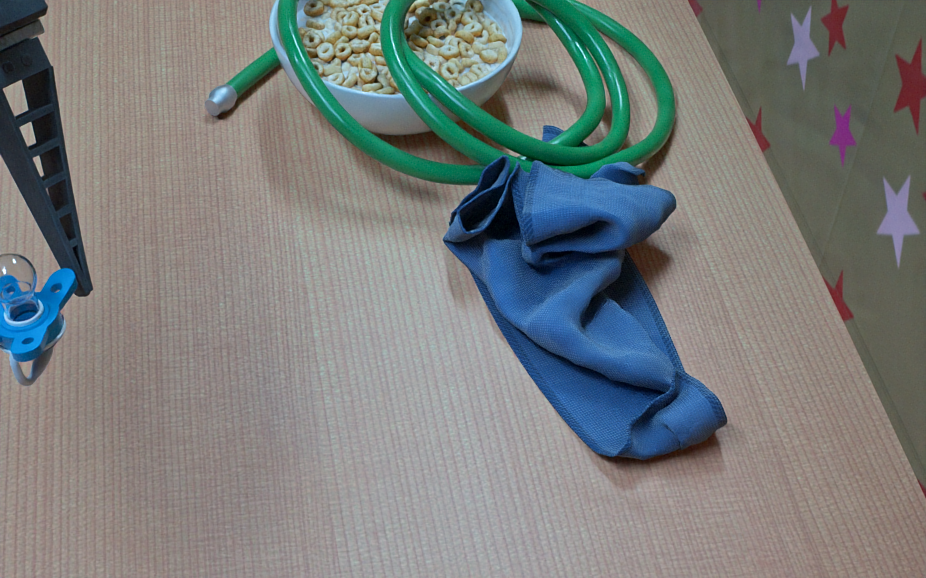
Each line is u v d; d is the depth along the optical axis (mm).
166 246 846
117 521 715
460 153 919
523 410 781
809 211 876
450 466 752
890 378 788
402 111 862
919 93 720
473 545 720
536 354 806
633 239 806
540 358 805
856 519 747
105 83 944
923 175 726
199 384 777
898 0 731
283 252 849
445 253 857
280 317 814
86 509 718
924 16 706
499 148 925
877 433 788
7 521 710
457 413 776
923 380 750
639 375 773
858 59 786
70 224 551
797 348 826
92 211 862
